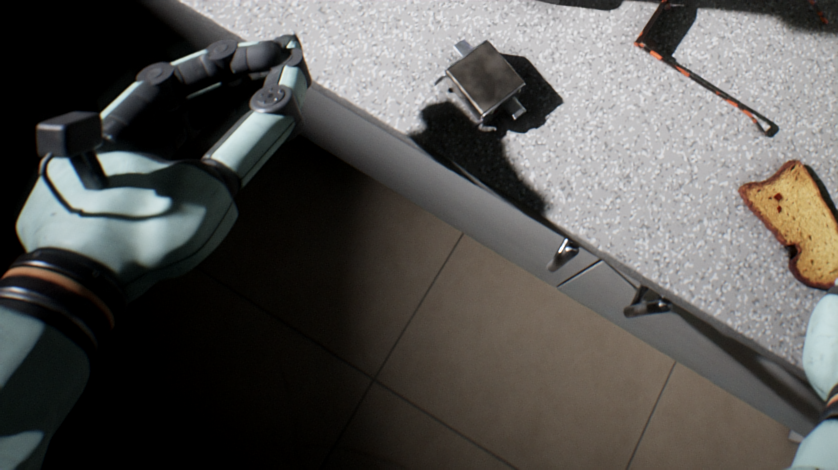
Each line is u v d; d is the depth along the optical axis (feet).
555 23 2.304
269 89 1.667
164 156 1.676
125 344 4.445
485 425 4.498
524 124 2.173
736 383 3.826
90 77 5.008
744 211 2.150
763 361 2.970
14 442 1.113
